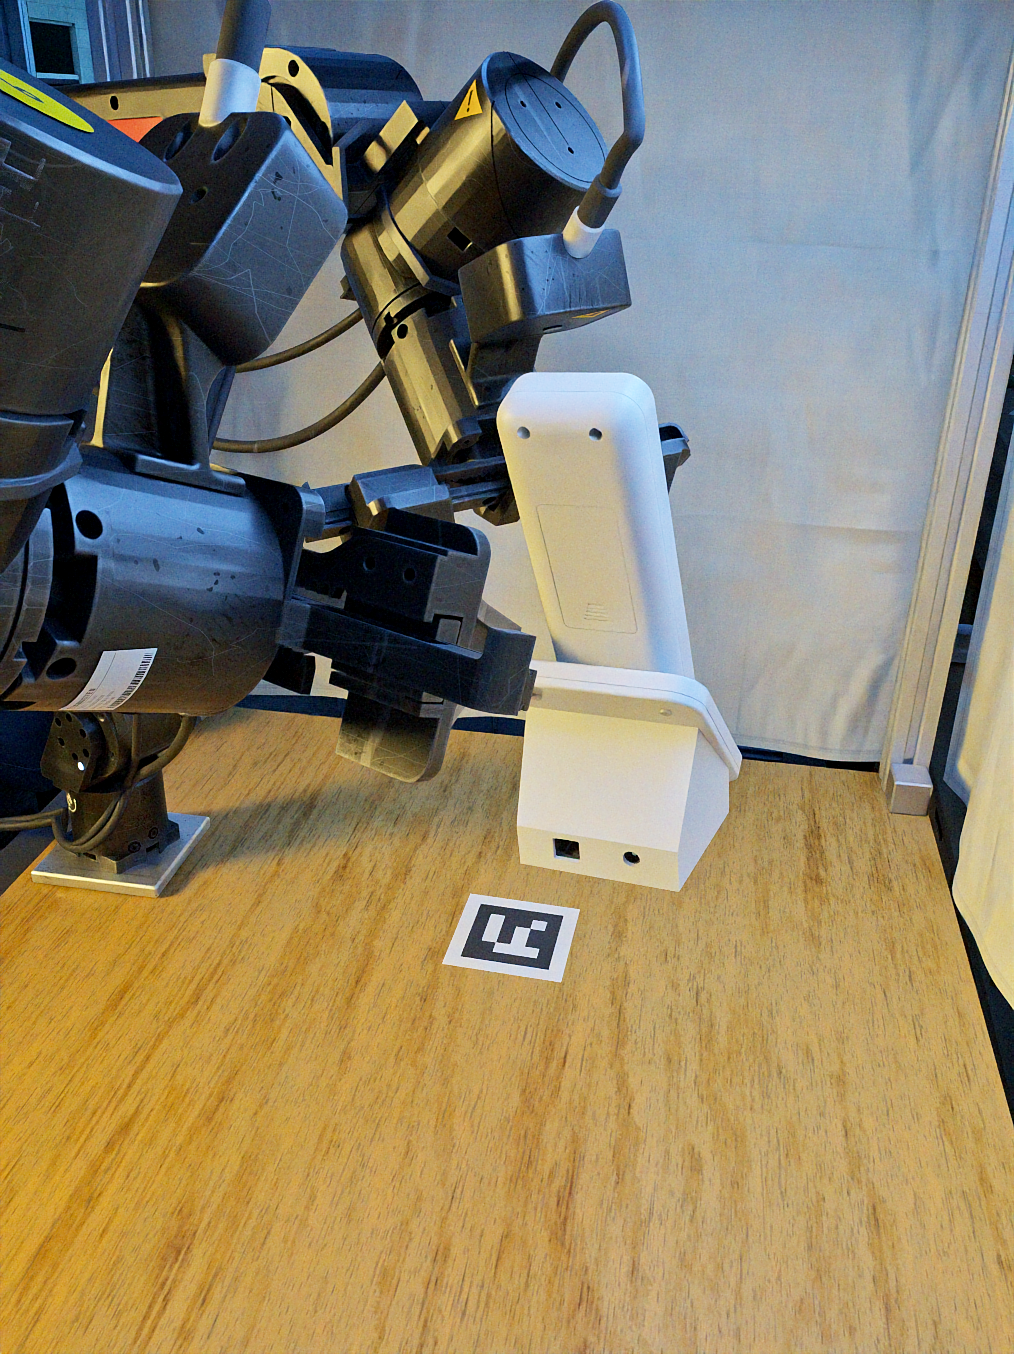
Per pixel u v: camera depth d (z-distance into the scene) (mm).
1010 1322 496
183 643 245
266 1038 638
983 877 718
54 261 175
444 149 426
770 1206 546
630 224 784
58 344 184
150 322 246
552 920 736
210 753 917
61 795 863
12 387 183
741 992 679
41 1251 517
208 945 707
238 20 247
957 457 771
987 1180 562
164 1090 603
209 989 672
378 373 557
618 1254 521
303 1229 530
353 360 869
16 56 2348
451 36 762
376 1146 573
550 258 379
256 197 235
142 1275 507
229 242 233
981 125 732
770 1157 572
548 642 938
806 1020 659
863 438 821
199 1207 539
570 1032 647
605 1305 499
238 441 599
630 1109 598
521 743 942
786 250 781
